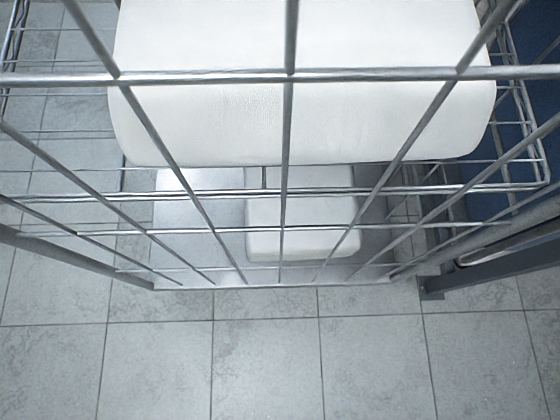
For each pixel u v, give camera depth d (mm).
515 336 1120
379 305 1144
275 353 1095
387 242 1038
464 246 602
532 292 1164
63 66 1416
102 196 350
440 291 1075
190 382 1066
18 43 468
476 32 349
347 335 1114
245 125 335
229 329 1115
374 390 1066
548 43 731
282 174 308
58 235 466
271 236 926
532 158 426
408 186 395
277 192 393
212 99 322
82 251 1185
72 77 184
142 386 1061
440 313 1140
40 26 1474
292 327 1120
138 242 1197
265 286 996
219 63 322
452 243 1211
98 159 1290
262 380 1071
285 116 223
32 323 1112
